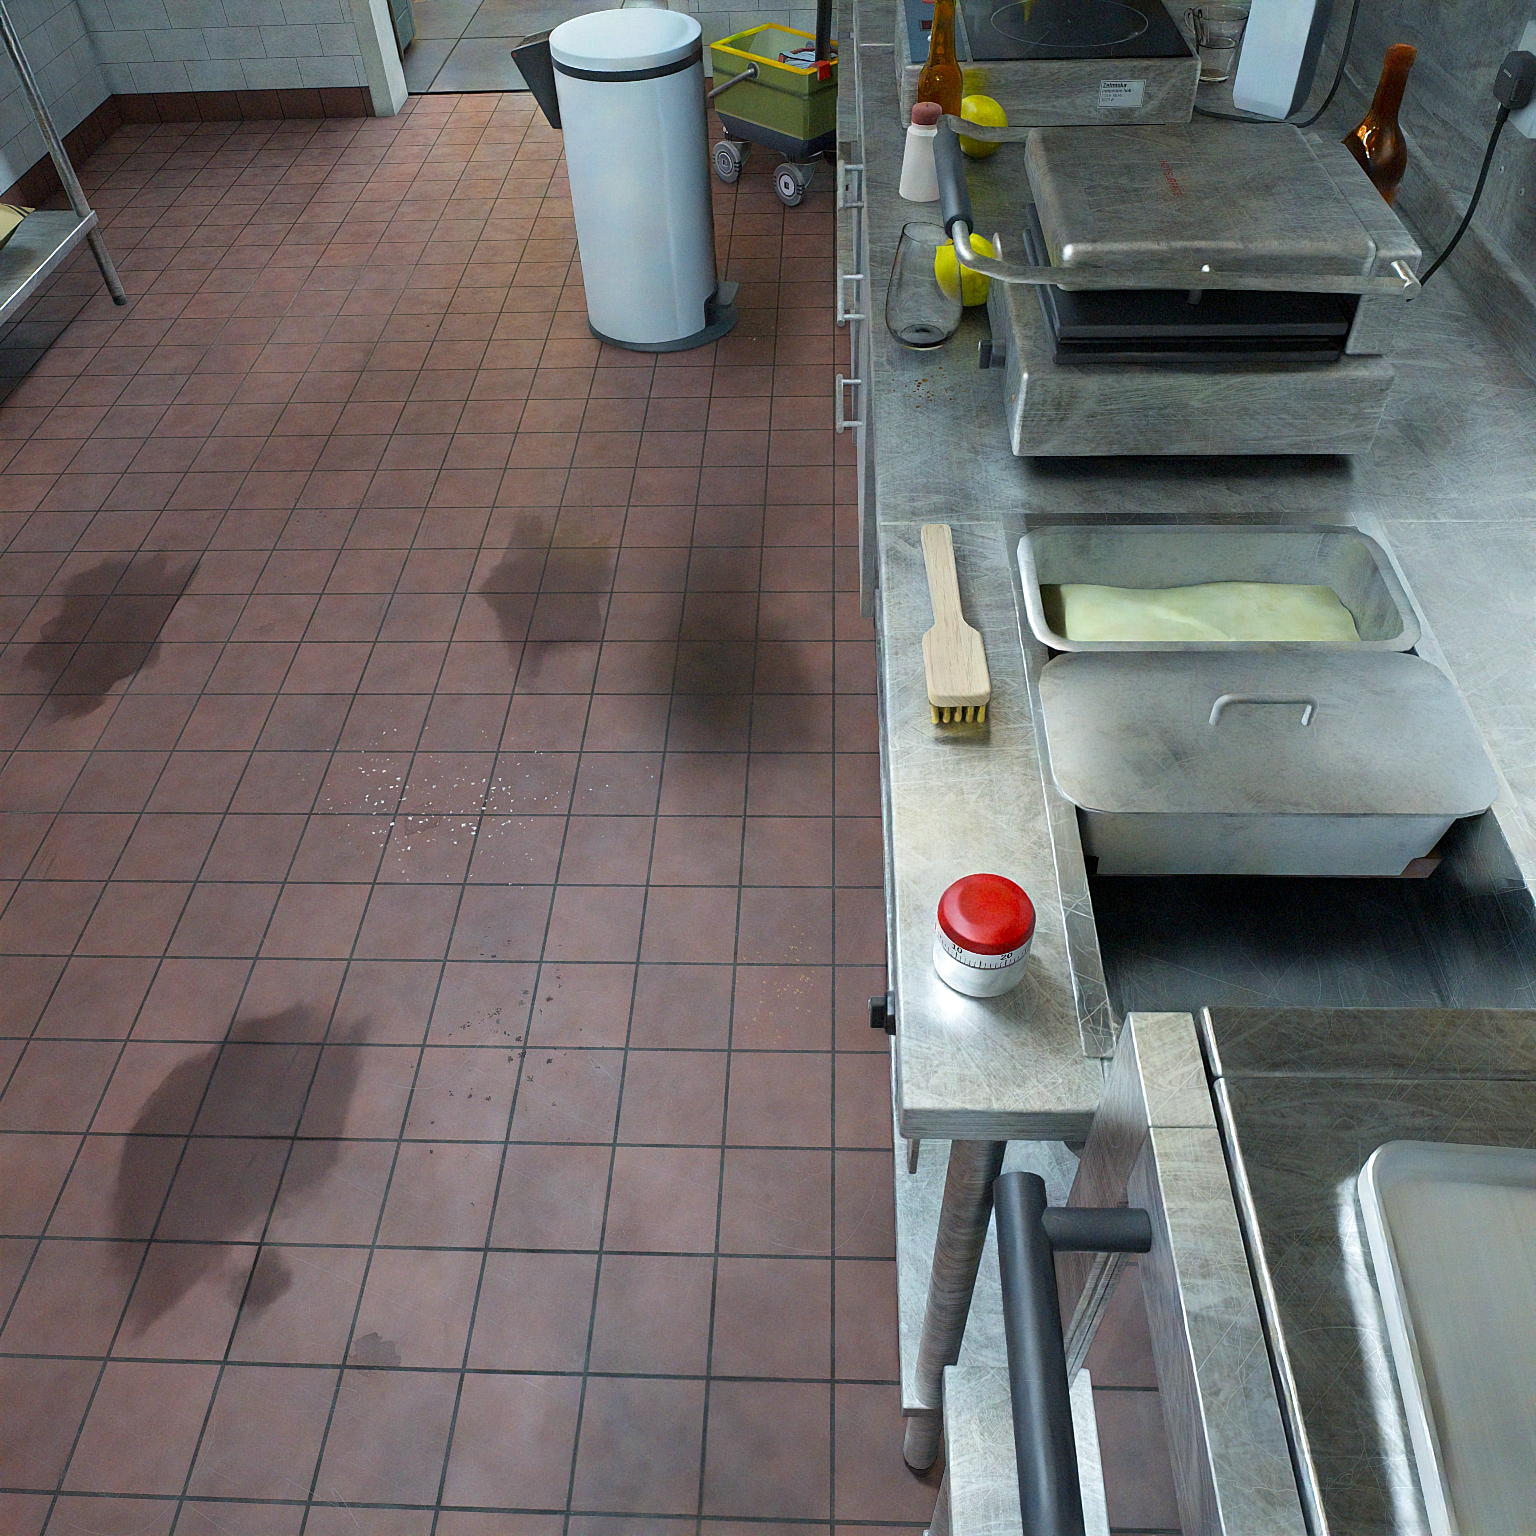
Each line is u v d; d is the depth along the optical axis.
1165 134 1.242
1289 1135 0.501
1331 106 1.827
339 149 4.240
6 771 2.263
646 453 2.898
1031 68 1.736
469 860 2.084
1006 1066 0.784
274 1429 1.491
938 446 1.261
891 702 1.011
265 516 2.779
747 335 3.261
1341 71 1.722
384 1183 1.700
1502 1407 0.427
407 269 3.595
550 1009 1.880
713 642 2.438
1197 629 1.120
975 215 1.626
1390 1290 0.444
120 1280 1.620
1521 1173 0.480
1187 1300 0.463
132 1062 1.841
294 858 2.099
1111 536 1.146
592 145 2.878
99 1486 1.454
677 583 2.567
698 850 2.082
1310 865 0.981
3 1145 1.756
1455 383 1.311
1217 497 1.186
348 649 2.461
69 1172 1.725
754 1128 1.738
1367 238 1.074
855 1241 1.624
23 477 2.923
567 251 3.638
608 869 2.061
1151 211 1.122
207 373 3.225
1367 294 1.116
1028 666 1.030
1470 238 1.428
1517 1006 0.874
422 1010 1.887
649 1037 1.842
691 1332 1.553
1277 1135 0.502
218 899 2.045
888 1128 1.731
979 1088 0.774
